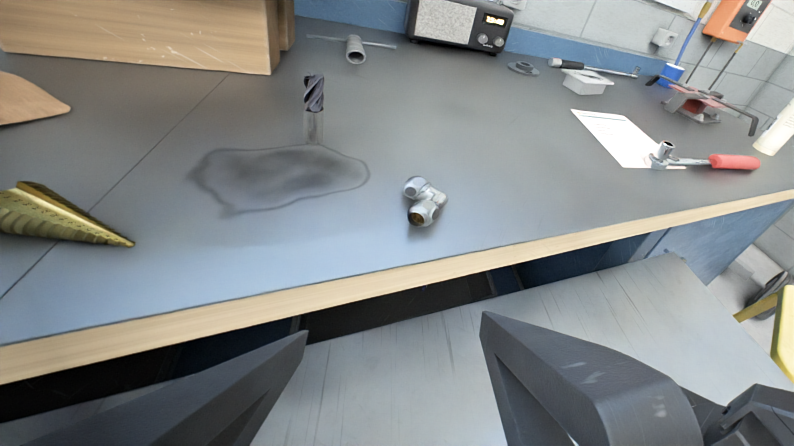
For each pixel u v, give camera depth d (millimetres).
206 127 300
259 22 382
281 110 358
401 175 318
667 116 823
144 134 270
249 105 350
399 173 320
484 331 109
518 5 858
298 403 249
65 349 156
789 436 195
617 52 1160
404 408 264
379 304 763
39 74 299
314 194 265
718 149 696
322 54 535
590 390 59
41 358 154
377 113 413
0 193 178
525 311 373
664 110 871
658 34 1202
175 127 288
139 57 355
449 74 629
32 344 148
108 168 232
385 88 487
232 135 300
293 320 570
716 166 575
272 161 285
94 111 277
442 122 442
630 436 51
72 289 165
